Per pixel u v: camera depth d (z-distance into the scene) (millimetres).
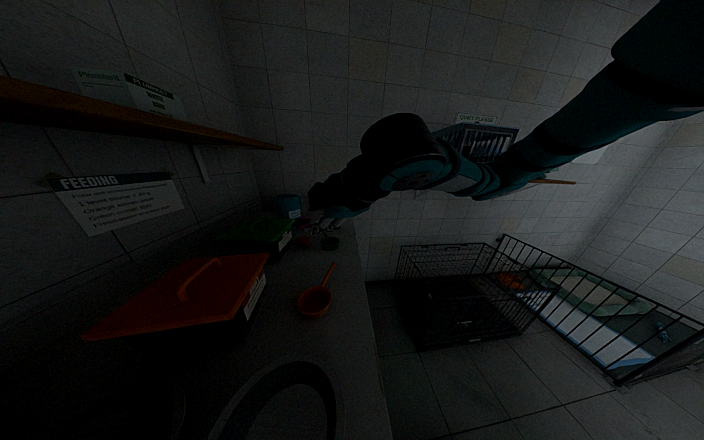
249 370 230
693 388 732
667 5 91
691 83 95
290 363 211
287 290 380
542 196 1257
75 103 152
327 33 691
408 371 791
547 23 776
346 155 925
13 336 218
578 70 890
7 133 222
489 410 664
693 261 1059
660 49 98
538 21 768
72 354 233
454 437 590
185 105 496
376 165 122
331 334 286
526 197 1238
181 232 491
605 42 845
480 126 647
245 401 177
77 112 158
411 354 866
